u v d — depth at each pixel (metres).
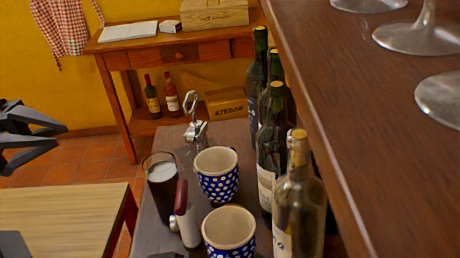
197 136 0.805
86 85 2.431
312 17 0.301
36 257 0.685
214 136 0.970
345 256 0.642
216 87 2.477
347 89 0.203
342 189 0.146
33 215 0.775
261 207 0.753
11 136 0.426
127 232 1.902
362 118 0.180
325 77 0.217
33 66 2.339
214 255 0.590
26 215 0.777
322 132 0.176
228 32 1.855
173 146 0.951
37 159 2.498
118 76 2.402
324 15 0.302
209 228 0.627
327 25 0.283
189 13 1.870
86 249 0.689
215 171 0.804
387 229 0.126
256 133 0.860
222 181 0.718
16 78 2.383
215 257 0.566
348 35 0.264
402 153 0.156
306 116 0.203
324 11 0.310
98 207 0.775
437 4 0.297
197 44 1.876
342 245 0.660
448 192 0.136
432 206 0.132
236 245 0.565
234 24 1.912
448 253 0.116
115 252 1.806
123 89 2.459
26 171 2.402
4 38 2.227
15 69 2.346
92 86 2.437
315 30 0.277
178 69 2.389
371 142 0.164
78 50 2.167
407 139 0.163
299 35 0.273
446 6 0.291
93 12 2.158
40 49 2.276
